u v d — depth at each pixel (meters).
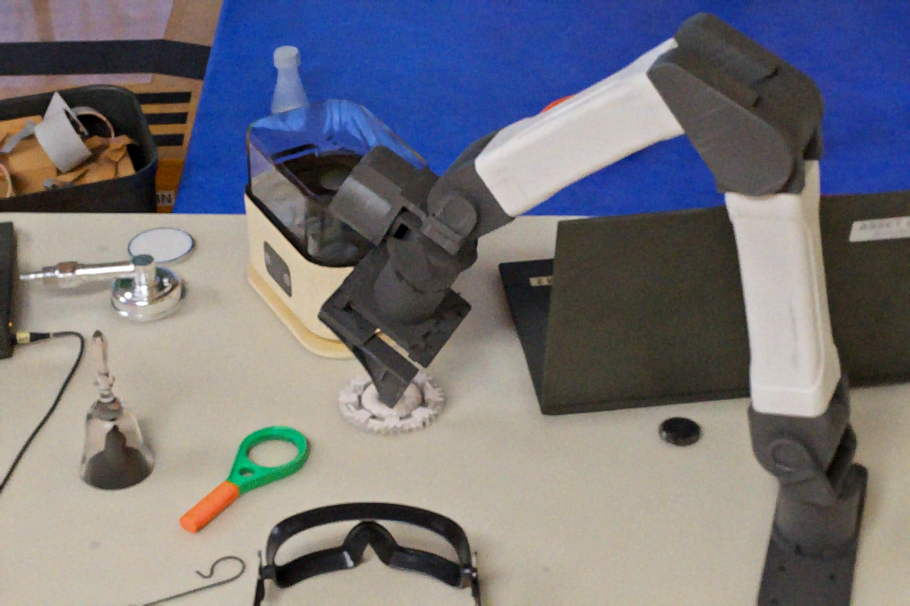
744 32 2.929
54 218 2.042
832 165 2.577
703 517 1.580
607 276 1.567
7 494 1.652
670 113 1.363
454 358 1.788
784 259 1.393
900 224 1.553
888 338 1.662
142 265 1.860
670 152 2.629
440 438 1.687
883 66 2.813
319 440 1.694
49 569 1.567
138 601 1.529
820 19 2.954
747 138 1.331
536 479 1.633
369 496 1.625
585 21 2.988
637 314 1.606
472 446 1.675
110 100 2.810
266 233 1.838
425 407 1.723
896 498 1.588
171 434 1.712
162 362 1.807
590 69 2.850
